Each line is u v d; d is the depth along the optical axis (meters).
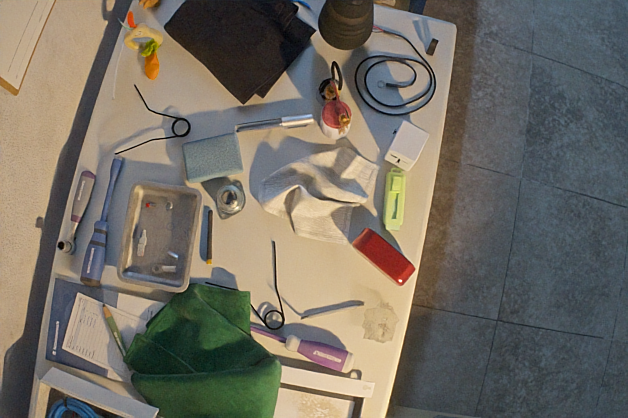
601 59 1.756
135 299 0.902
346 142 0.947
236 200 0.910
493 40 1.761
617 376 1.593
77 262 0.920
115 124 0.955
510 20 1.773
